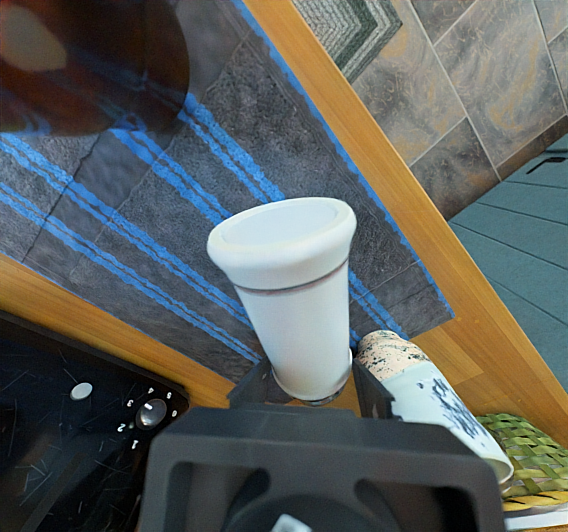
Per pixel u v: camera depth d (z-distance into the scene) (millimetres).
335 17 720
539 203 713
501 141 915
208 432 65
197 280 169
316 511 52
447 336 212
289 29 103
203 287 173
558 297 532
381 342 178
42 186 133
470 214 897
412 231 155
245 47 103
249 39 101
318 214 105
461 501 58
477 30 744
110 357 206
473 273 175
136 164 128
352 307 187
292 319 97
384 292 179
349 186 136
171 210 142
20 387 157
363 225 149
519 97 840
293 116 117
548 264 589
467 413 127
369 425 70
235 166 129
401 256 161
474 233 825
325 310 100
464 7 716
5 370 158
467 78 809
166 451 63
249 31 100
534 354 228
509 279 637
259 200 139
